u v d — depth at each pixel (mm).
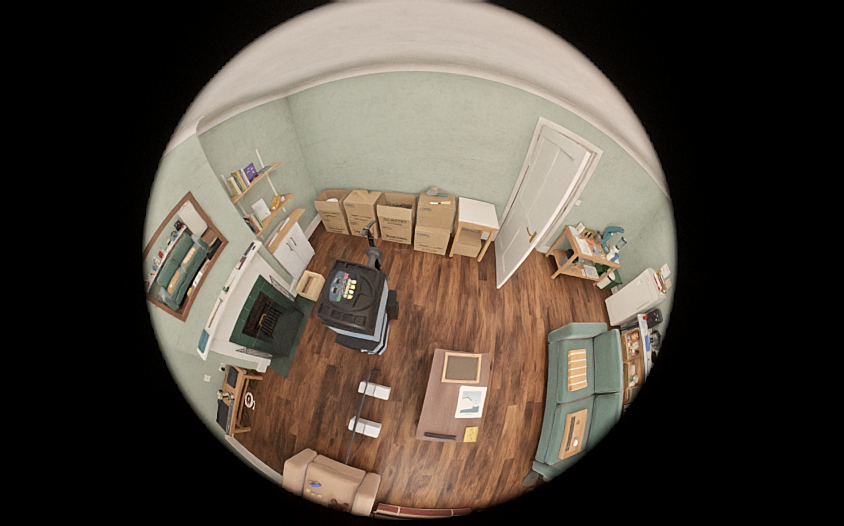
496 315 2011
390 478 786
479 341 1825
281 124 1445
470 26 212
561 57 178
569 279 2280
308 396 1348
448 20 197
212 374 799
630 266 1596
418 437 914
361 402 996
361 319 1128
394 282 2307
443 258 2542
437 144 1751
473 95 1180
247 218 1334
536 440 901
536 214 1454
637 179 864
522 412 1204
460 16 160
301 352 1670
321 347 1743
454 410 1064
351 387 1491
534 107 1050
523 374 1507
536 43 175
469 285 2281
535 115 1115
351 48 454
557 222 2073
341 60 653
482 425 1190
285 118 1455
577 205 1719
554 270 2401
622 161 882
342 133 1780
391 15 178
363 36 325
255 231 1472
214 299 880
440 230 2306
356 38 335
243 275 1218
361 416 986
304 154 2071
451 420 1006
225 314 972
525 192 1738
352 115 1570
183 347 446
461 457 952
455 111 1378
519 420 1145
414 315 2042
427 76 1109
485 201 2226
